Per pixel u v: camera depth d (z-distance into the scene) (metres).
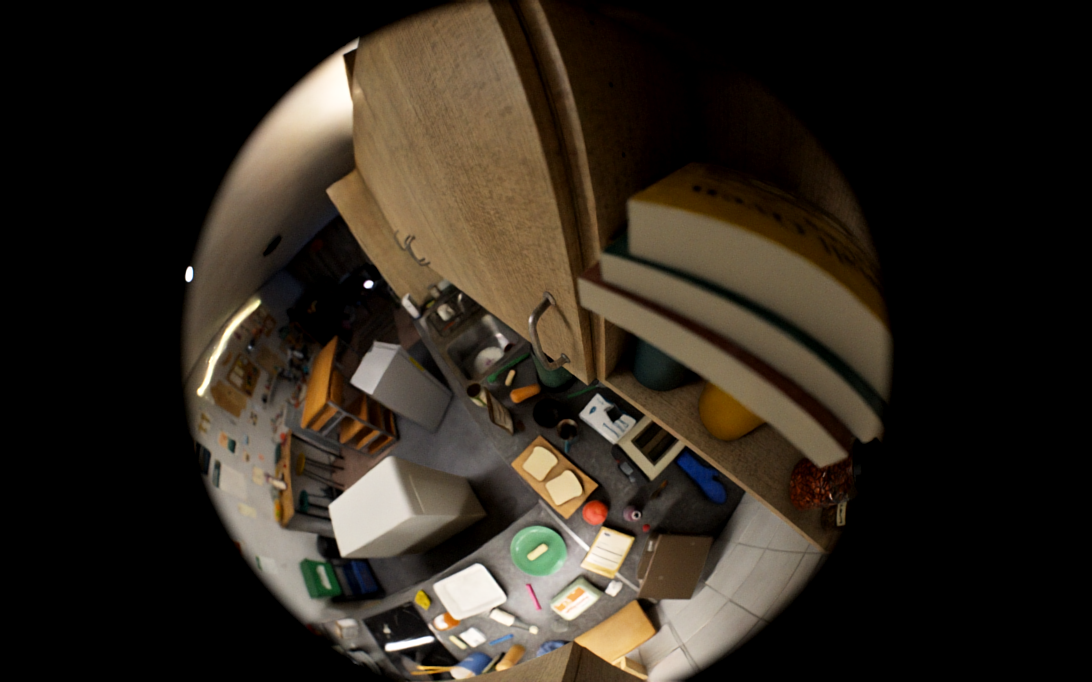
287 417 1.463
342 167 1.084
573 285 0.208
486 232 0.262
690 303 0.076
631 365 0.337
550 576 0.509
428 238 0.537
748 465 0.198
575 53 0.051
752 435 0.219
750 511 0.359
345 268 4.753
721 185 0.070
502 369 1.041
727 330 0.068
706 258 0.061
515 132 0.110
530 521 0.654
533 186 0.145
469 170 0.181
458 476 1.527
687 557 0.329
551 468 0.734
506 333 1.361
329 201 1.849
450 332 1.349
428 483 1.096
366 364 1.562
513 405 0.959
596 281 0.109
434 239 0.493
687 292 0.073
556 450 0.782
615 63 0.064
